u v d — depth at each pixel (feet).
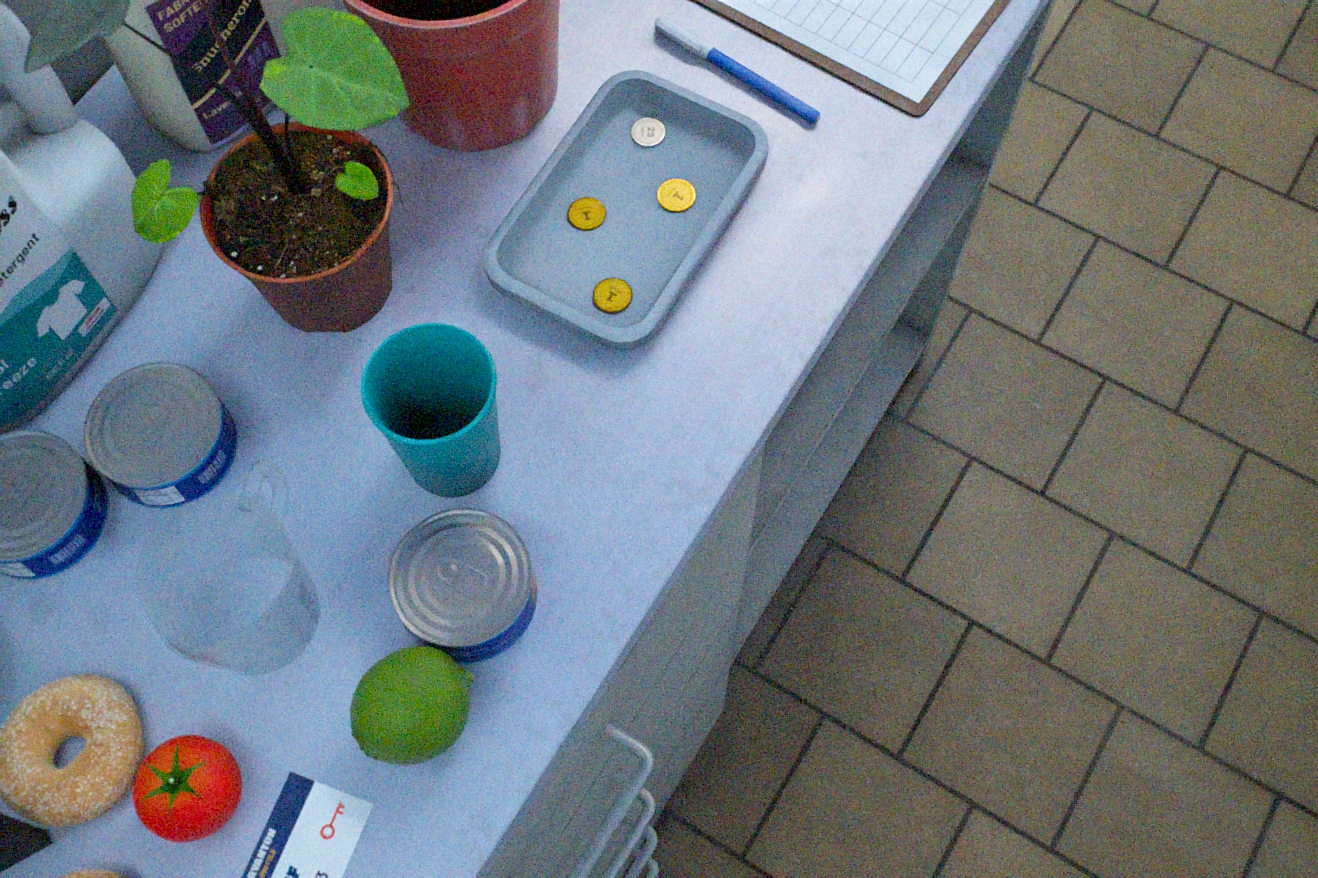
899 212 3.130
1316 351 6.239
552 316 2.975
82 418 2.965
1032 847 5.372
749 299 3.045
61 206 2.721
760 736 5.579
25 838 2.499
